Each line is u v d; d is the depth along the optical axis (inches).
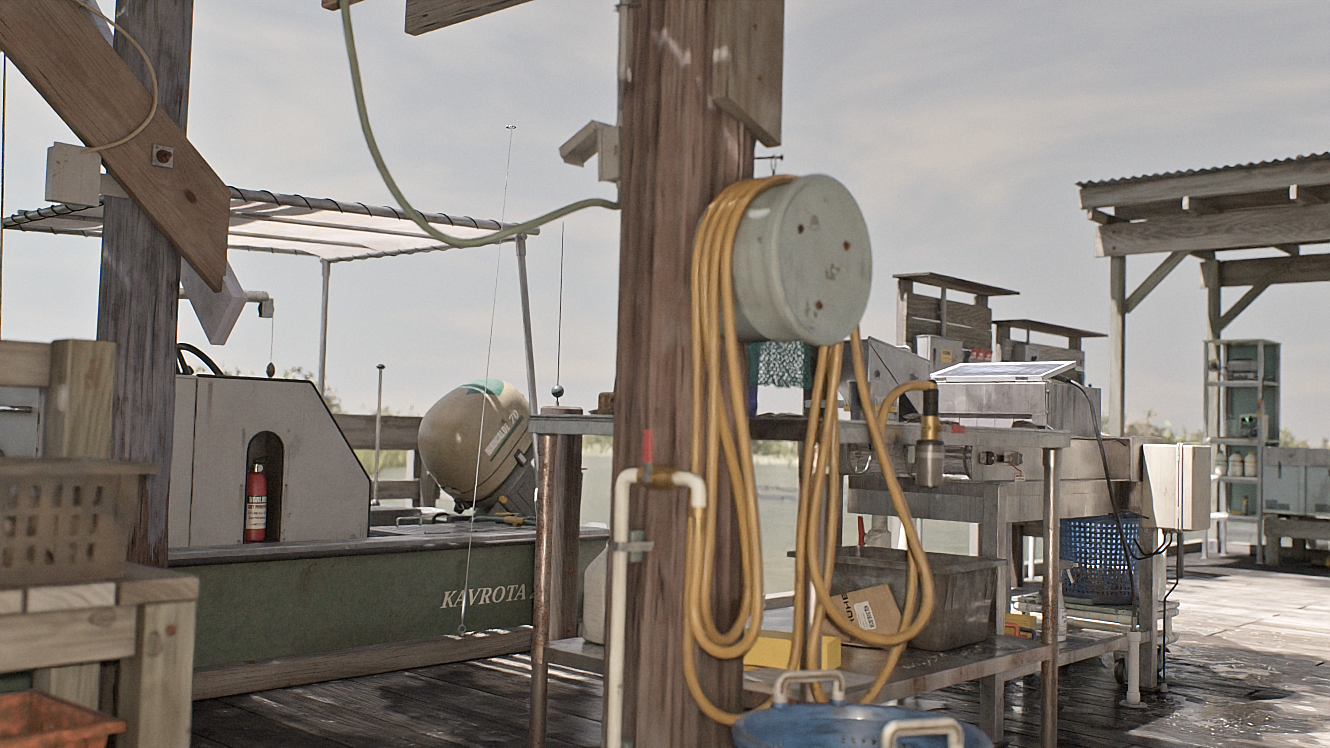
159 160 136.08
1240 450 394.21
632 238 98.23
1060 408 157.91
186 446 166.47
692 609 87.93
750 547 85.20
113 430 135.76
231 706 147.86
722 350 95.48
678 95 95.98
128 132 133.95
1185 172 324.61
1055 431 130.42
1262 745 143.54
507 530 202.71
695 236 92.92
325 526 182.14
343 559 174.38
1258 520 371.65
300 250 251.51
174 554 155.27
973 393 161.95
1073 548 195.24
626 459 97.61
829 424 97.92
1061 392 158.19
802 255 90.06
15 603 72.33
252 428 173.67
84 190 130.68
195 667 153.10
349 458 185.33
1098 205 343.29
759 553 84.90
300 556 167.61
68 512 76.25
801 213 89.84
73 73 129.73
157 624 78.58
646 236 96.20
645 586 93.86
